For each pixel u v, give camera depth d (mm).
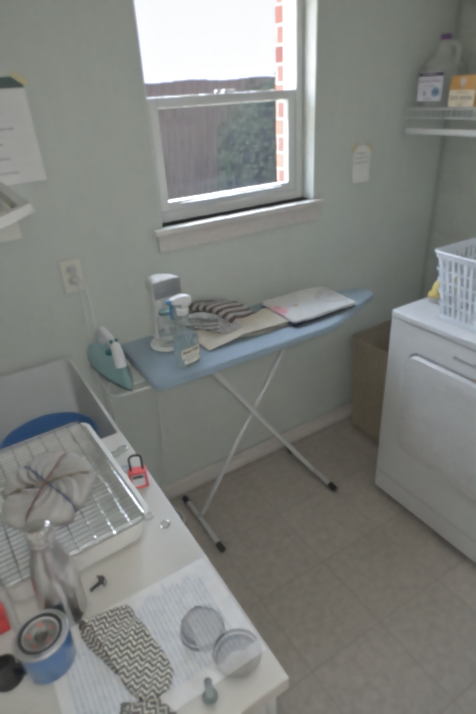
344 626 1713
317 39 1804
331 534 2066
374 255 2411
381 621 1722
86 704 709
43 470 972
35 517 888
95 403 1510
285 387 2437
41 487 947
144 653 764
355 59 1923
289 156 2025
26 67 1368
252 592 1847
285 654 1639
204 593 856
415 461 1992
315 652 1639
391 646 1644
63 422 1541
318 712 1482
